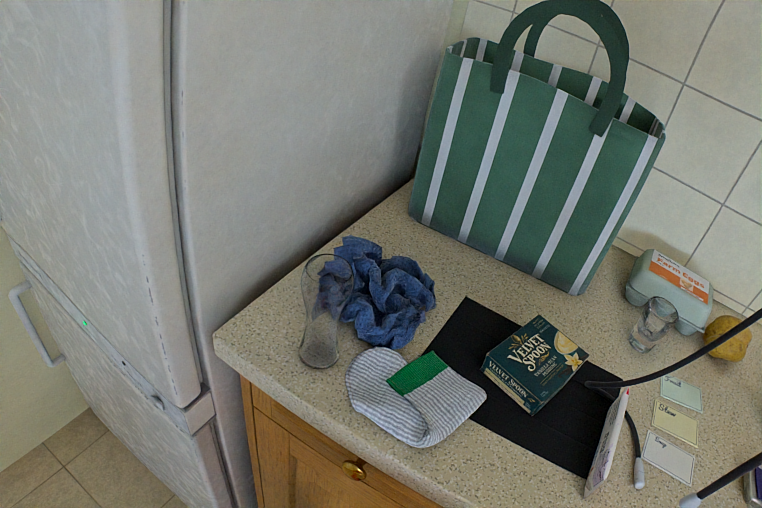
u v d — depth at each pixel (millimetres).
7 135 507
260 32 419
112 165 370
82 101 354
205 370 616
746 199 673
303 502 796
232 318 553
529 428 508
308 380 509
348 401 499
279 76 477
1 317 891
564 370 538
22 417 1045
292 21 449
